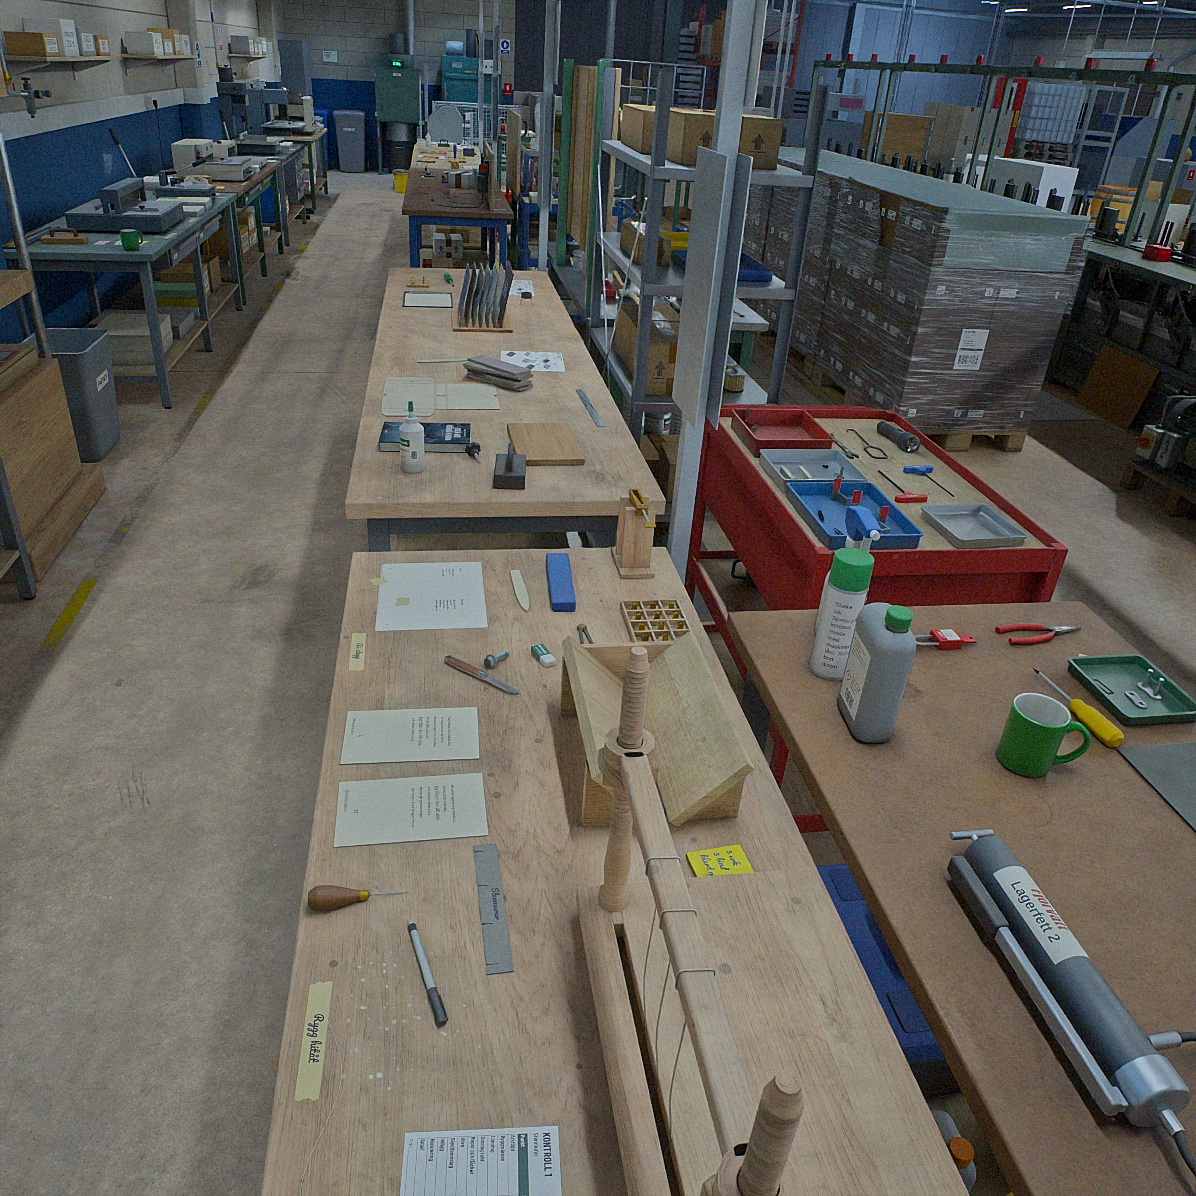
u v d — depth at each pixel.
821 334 5.796
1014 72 7.282
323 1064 0.931
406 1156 0.857
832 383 5.849
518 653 1.603
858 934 1.667
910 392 4.801
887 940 1.073
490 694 1.495
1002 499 2.083
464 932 1.087
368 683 1.499
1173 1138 0.853
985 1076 0.901
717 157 1.626
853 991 0.997
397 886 1.140
